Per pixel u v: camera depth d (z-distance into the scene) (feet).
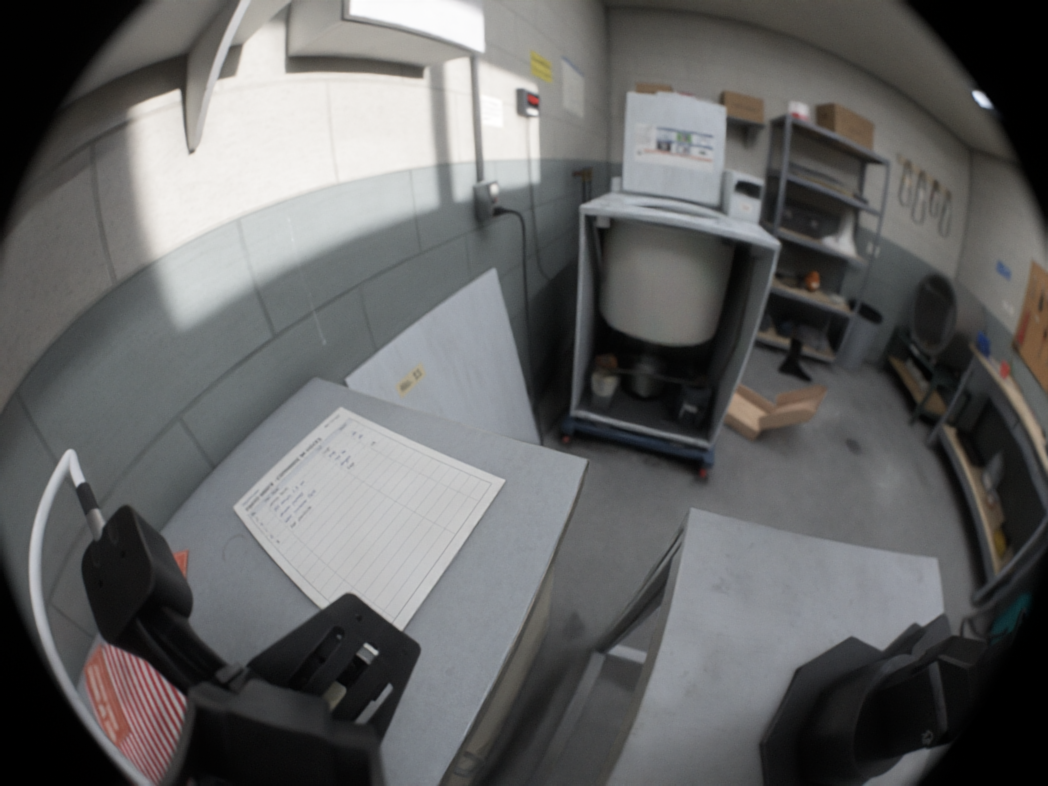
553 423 5.618
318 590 0.808
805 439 4.986
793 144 5.023
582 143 5.280
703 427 4.687
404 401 2.449
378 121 1.527
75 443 0.432
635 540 3.938
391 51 1.165
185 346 0.955
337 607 0.363
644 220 3.002
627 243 3.563
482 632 0.768
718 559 0.971
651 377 4.852
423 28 0.972
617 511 4.296
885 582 0.686
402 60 1.357
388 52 1.169
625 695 2.477
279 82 0.838
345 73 1.135
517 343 4.625
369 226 1.818
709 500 4.286
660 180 4.112
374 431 1.358
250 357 1.311
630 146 4.004
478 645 0.738
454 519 1.037
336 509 1.049
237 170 0.910
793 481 4.325
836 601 0.724
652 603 1.498
